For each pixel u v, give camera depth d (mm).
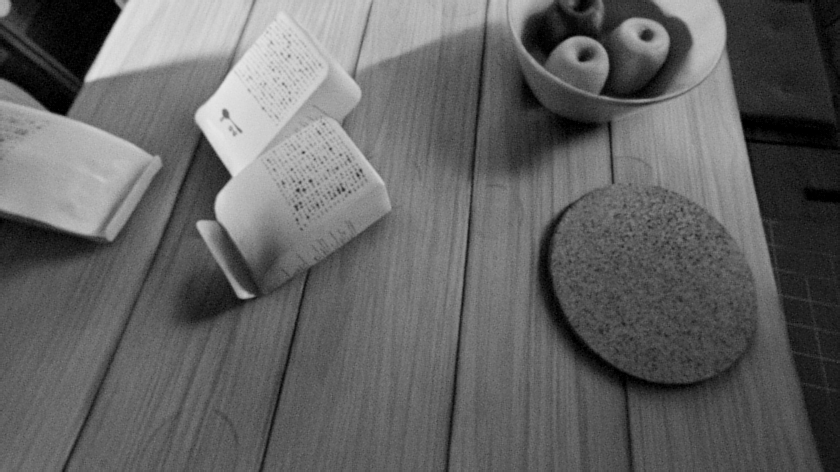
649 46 430
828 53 928
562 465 349
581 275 403
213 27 530
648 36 448
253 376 371
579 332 382
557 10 454
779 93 851
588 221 425
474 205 440
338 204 360
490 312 397
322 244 369
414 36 531
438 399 367
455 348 384
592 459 351
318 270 410
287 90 390
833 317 702
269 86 395
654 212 430
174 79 497
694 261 411
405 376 374
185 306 394
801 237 756
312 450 350
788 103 835
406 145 468
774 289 412
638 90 477
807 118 825
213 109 417
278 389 369
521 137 475
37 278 402
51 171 374
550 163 462
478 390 370
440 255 418
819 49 897
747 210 444
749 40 900
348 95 419
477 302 401
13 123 383
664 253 413
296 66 388
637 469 349
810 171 813
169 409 360
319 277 407
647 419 364
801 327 694
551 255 410
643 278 403
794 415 369
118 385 367
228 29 530
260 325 389
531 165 461
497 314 397
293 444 351
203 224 393
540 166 461
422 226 430
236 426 356
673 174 460
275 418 359
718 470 351
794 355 677
